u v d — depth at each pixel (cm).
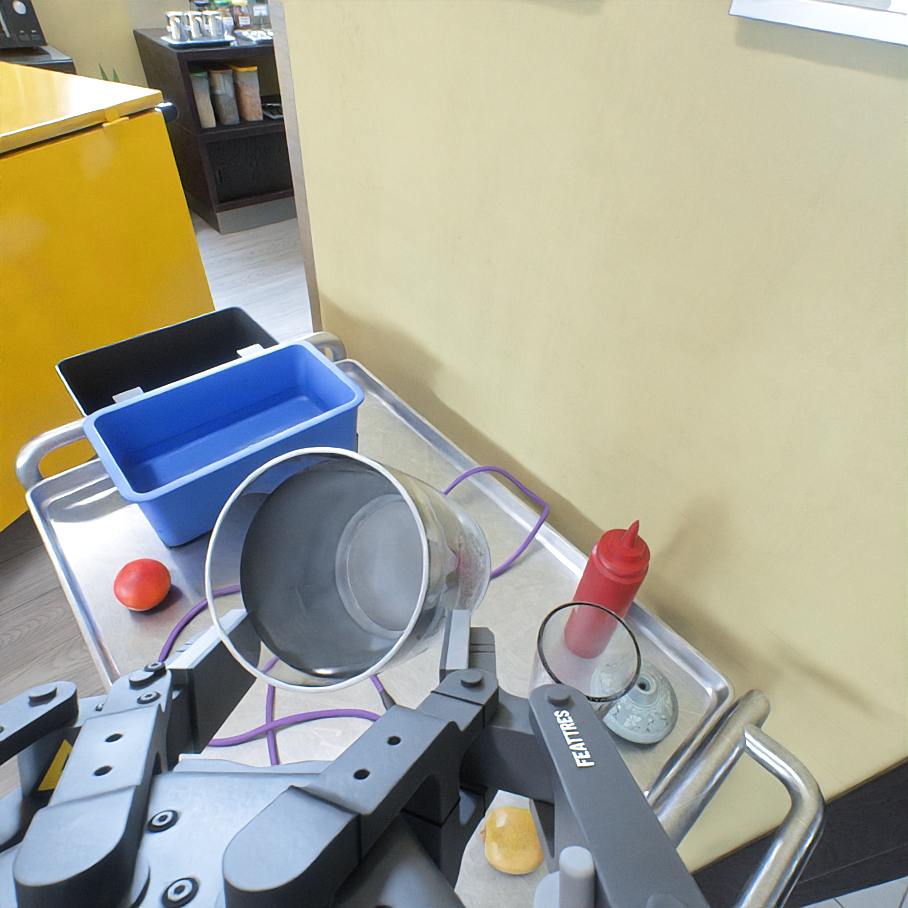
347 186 84.1
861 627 50.6
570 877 7.4
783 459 49.5
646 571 52.3
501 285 67.7
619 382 60.1
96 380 89.0
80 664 145.7
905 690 50.0
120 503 73.6
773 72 38.1
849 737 56.8
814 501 49.0
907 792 52.9
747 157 41.6
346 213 87.6
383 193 78.0
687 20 40.7
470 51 56.6
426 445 84.9
